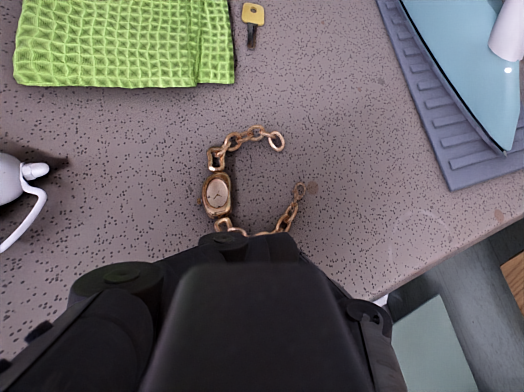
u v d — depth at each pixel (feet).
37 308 0.737
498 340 2.257
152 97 0.983
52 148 0.860
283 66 1.165
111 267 0.302
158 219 0.855
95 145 0.887
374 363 0.289
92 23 0.962
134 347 0.247
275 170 0.996
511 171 1.250
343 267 0.935
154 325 0.292
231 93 1.062
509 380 2.231
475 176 1.186
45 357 0.208
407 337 2.254
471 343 2.500
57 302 0.745
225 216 0.885
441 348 2.290
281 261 0.416
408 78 1.296
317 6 1.338
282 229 0.898
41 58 0.881
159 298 0.296
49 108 0.898
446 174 1.154
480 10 1.185
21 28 0.897
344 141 1.108
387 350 0.314
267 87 1.110
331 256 0.938
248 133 0.994
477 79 1.211
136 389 0.305
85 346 0.216
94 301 0.253
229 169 0.958
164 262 0.320
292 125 1.077
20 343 0.715
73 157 0.863
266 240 0.420
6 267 0.755
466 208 1.138
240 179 0.955
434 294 2.811
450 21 1.244
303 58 1.206
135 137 0.923
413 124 1.227
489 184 1.211
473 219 1.128
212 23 1.111
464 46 1.220
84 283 0.277
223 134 0.997
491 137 1.239
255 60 1.141
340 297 0.389
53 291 0.751
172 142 0.945
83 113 0.913
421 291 2.978
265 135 0.997
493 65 1.170
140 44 0.977
